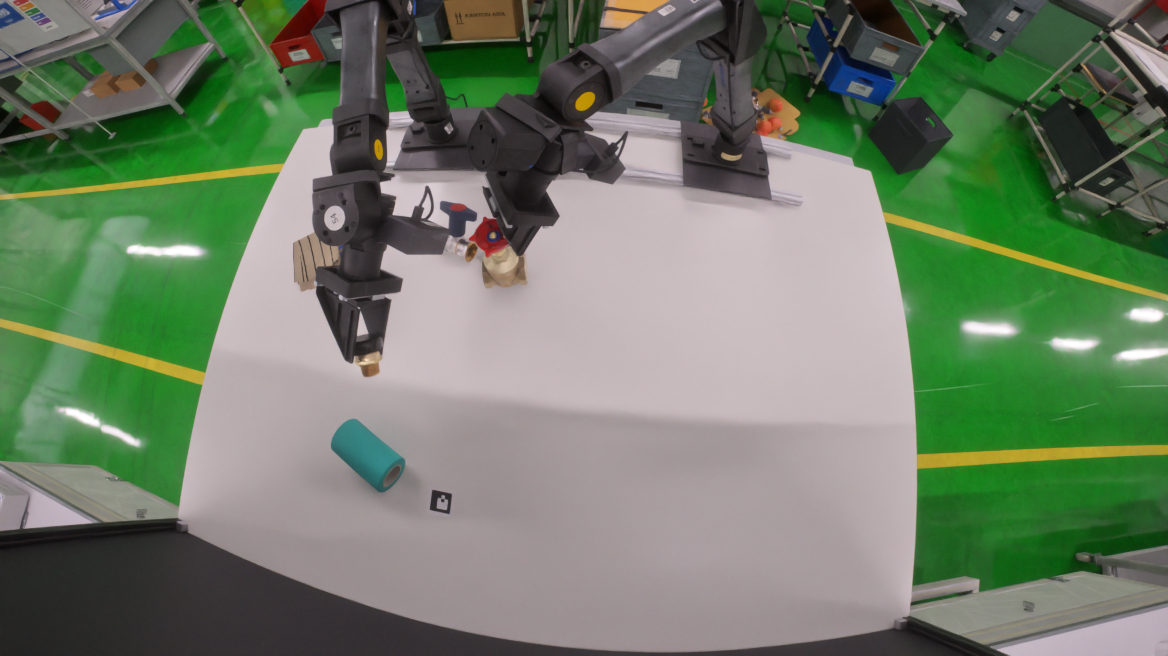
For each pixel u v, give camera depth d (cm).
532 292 73.9
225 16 289.3
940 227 189.4
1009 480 140.1
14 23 128.0
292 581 54.7
